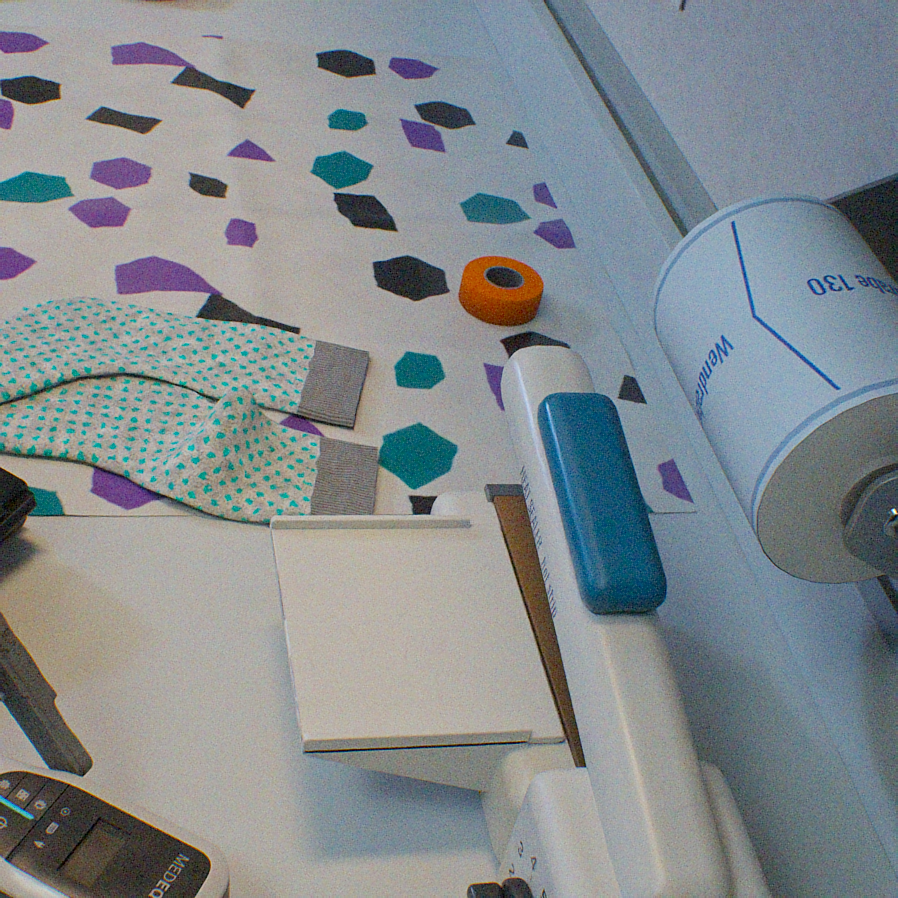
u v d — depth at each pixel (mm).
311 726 631
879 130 781
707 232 661
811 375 575
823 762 757
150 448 850
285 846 663
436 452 904
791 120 880
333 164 1169
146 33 1303
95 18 1314
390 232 1096
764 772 746
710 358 628
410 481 878
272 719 720
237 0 1396
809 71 858
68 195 1062
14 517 746
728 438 609
